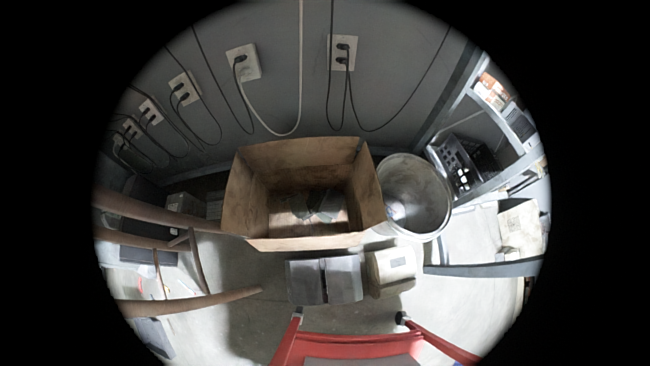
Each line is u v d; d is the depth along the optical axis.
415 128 0.538
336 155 0.427
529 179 0.295
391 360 0.197
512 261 0.124
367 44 0.212
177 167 0.586
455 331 0.344
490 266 0.187
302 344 0.252
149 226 0.362
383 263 0.408
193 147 0.498
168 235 0.478
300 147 0.387
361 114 0.485
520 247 0.318
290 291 0.405
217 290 0.478
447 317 0.396
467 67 0.125
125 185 0.277
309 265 0.417
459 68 0.151
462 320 0.365
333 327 0.436
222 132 0.475
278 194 0.642
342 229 0.584
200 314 0.416
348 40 0.189
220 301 0.265
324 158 0.437
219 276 0.504
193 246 0.291
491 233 0.541
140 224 0.310
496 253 0.474
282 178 0.528
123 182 0.285
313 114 0.478
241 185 0.382
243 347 0.372
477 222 0.577
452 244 0.542
